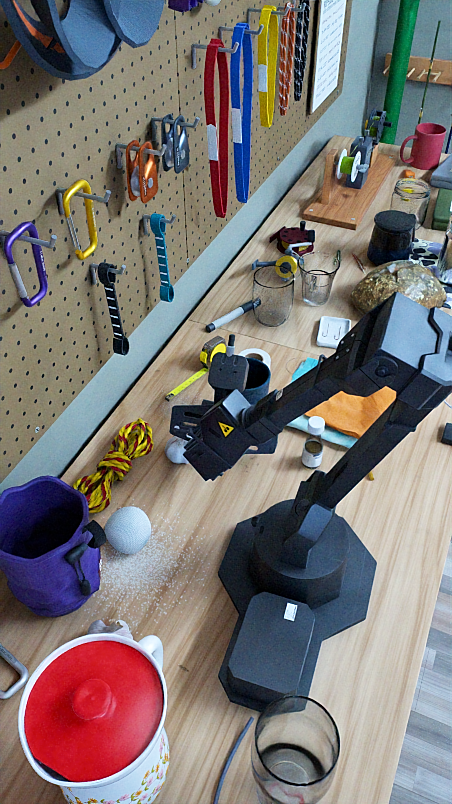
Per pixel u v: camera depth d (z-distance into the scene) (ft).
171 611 2.837
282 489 3.310
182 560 3.017
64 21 2.020
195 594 2.895
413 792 4.962
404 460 3.446
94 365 3.298
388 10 6.943
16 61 2.218
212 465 2.543
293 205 5.412
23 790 2.345
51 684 2.028
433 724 5.311
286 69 4.428
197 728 2.495
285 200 5.473
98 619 2.811
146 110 3.066
